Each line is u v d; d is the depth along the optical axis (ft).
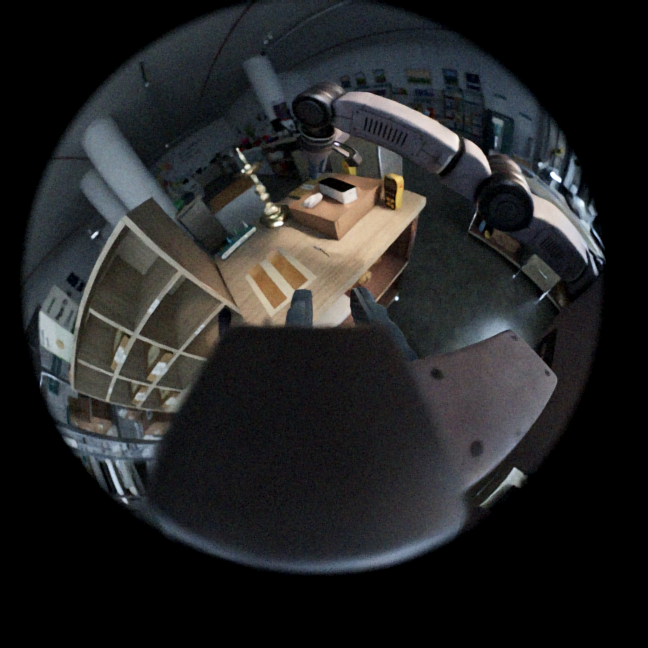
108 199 5.766
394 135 0.463
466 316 3.111
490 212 0.415
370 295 0.354
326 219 1.497
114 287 0.931
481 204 0.430
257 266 1.731
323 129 0.633
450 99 5.077
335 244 1.644
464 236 4.225
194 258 1.546
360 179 1.771
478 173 0.347
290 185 9.891
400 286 3.522
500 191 0.301
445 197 5.449
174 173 24.862
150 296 1.119
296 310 0.298
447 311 3.395
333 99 0.426
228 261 2.092
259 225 2.323
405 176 7.065
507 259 3.140
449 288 3.656
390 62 5.109
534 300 2.058
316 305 1.352
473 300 3.207
